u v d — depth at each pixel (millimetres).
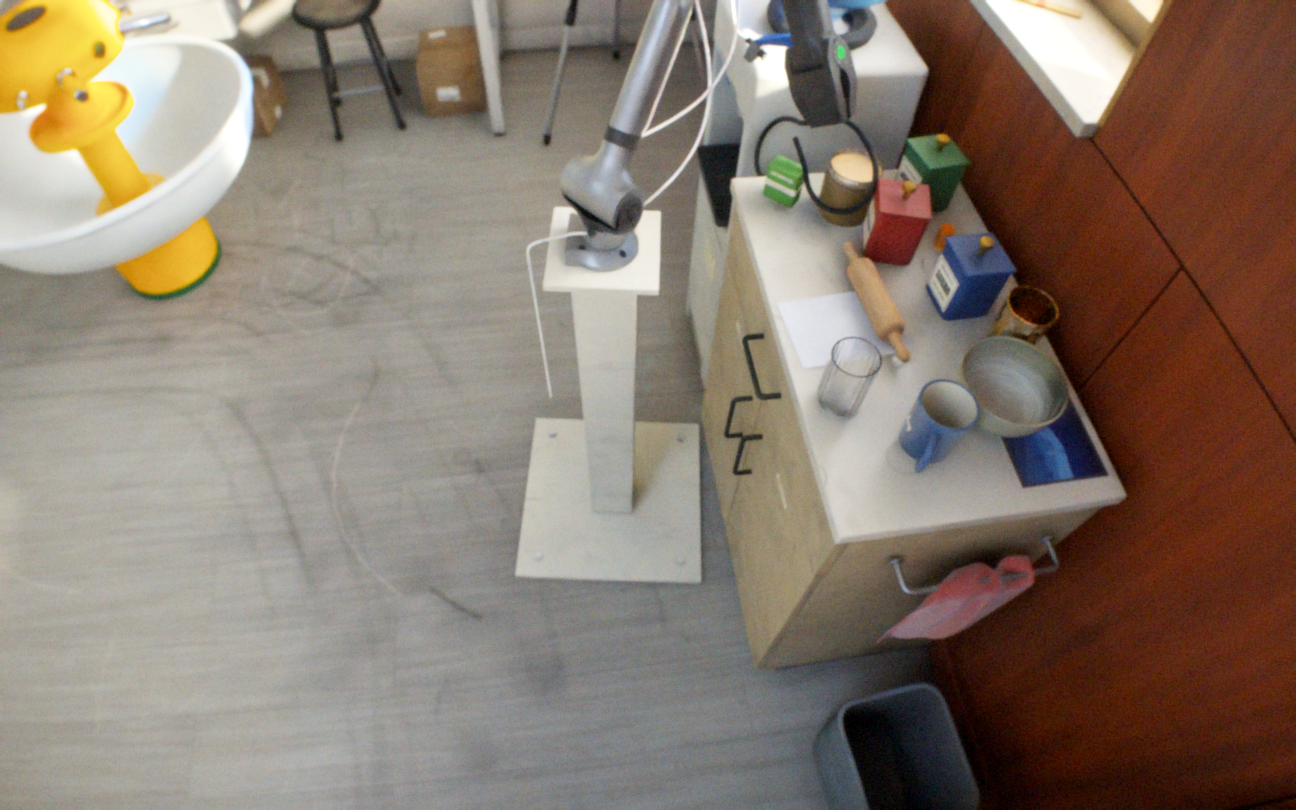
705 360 1887
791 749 1505
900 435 954
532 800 1433
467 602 1651
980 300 1047
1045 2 1110
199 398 1923
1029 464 949
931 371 1030
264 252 2228
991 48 1153
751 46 1136
